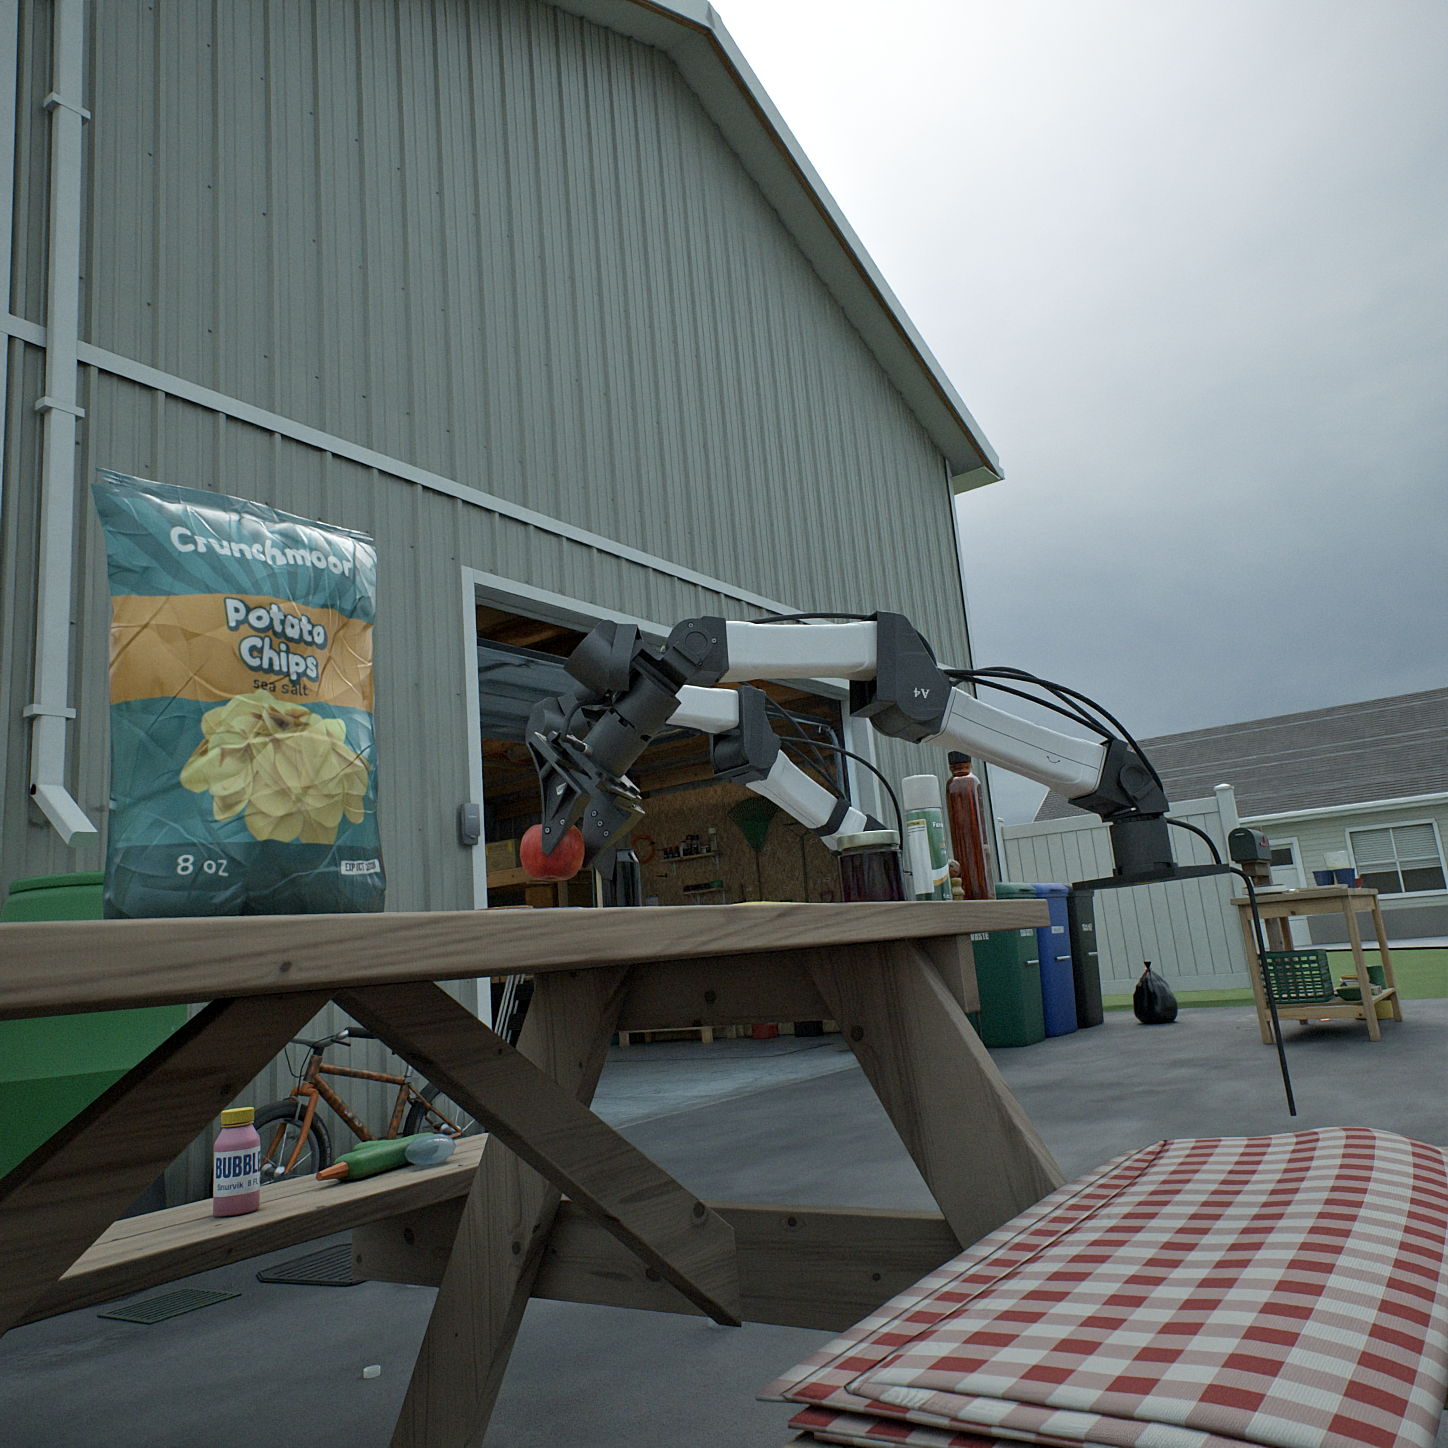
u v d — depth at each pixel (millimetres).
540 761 1222
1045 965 8051
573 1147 1224
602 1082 7588
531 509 5635
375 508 4826
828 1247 1391
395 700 4734
